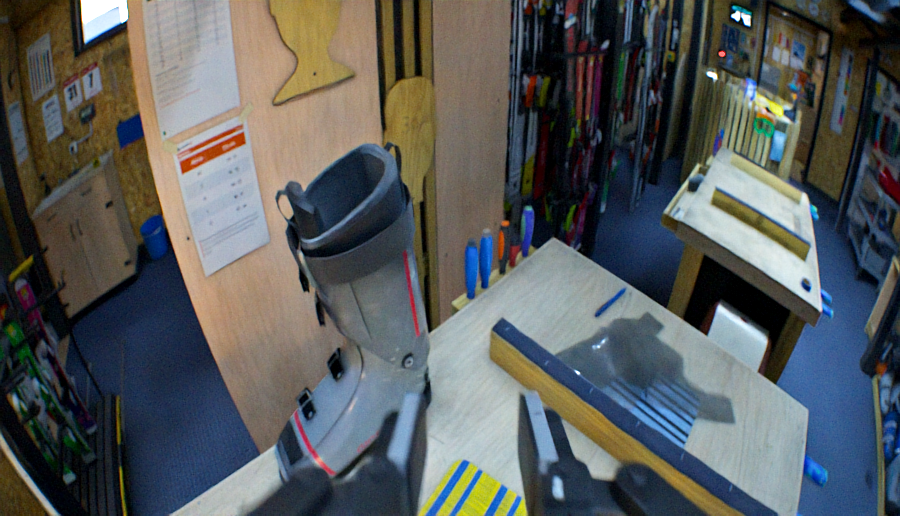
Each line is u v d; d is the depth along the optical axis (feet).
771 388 1.950
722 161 6.017
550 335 2.472
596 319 2.573
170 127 1.980
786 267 3.513
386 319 1.488
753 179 5.528
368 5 2.846
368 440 1.714
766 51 22.078
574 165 6.859
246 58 2.271
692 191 5.399
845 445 3.935
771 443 1.644
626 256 8.685
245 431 5.074
